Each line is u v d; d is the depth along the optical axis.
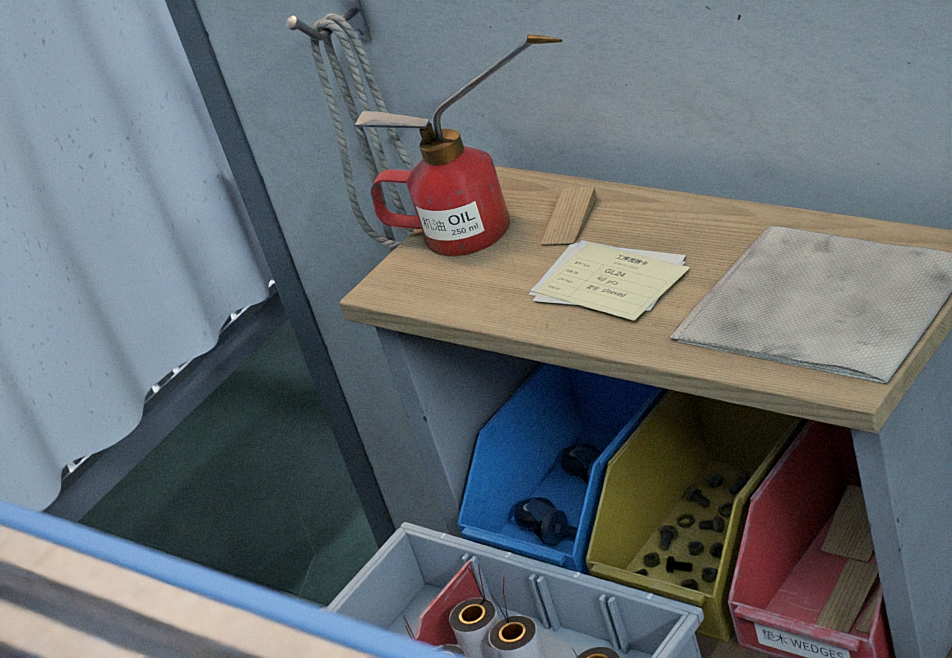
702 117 1.606
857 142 1.525
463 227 1.619
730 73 1.559
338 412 2.210
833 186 1.567
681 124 1.625
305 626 0.389
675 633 1.533
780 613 1.612
